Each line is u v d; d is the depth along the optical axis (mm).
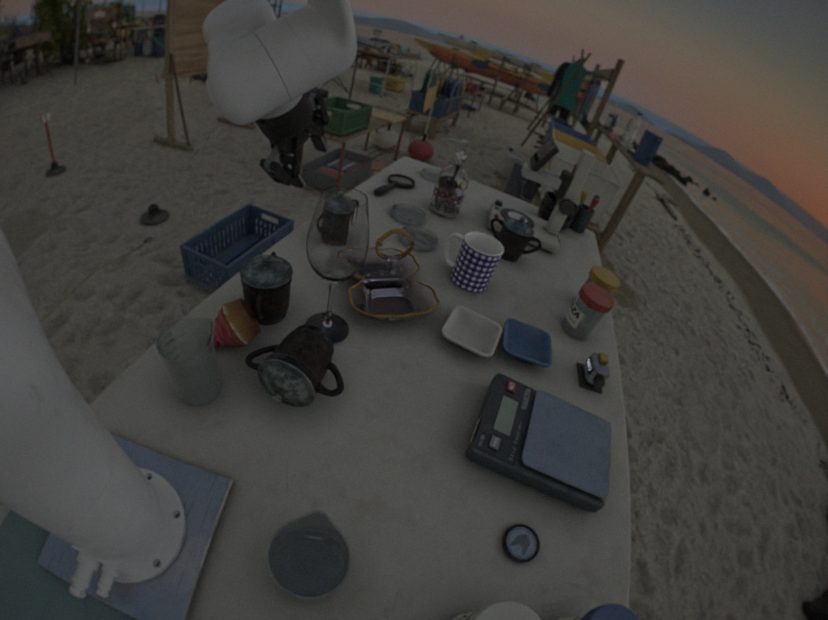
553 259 944
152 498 260
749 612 870
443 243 853
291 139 448
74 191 1852
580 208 1103
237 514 336
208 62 248
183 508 308
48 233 1511
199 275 1508
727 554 1088
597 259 1031
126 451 332
